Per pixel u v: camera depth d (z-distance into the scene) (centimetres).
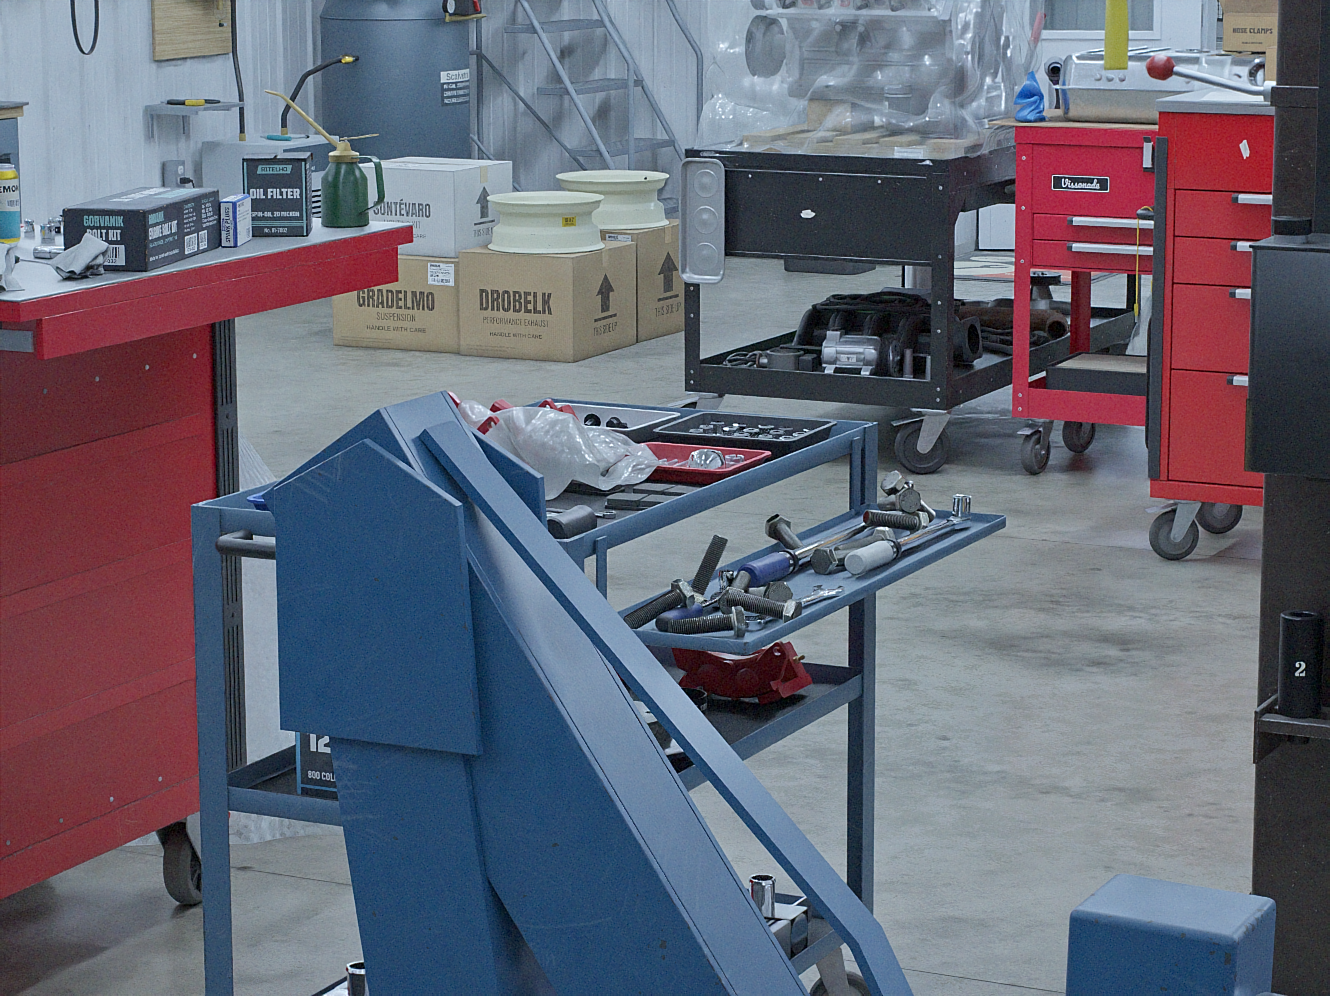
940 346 960.7
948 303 958.2
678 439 488.8
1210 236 832.3
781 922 495.9
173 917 573.0
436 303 1208.5
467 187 1212.7
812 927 512.9
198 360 555.7
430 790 178.3
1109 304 1332.8
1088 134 946.1
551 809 175.8
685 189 985.7
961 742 683.1
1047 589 823.2
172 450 551.1
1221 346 835.8
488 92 1534.8
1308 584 506.7
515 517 177.6
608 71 1504.5
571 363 1185.2
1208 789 648.6
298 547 178.6
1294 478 504.9
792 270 1436.9
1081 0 1509.4
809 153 968.7
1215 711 706.9
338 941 560.1
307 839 617.8
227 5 1366.2
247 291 503.6
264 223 525.9
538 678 174.8
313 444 1026.1
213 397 560.5
